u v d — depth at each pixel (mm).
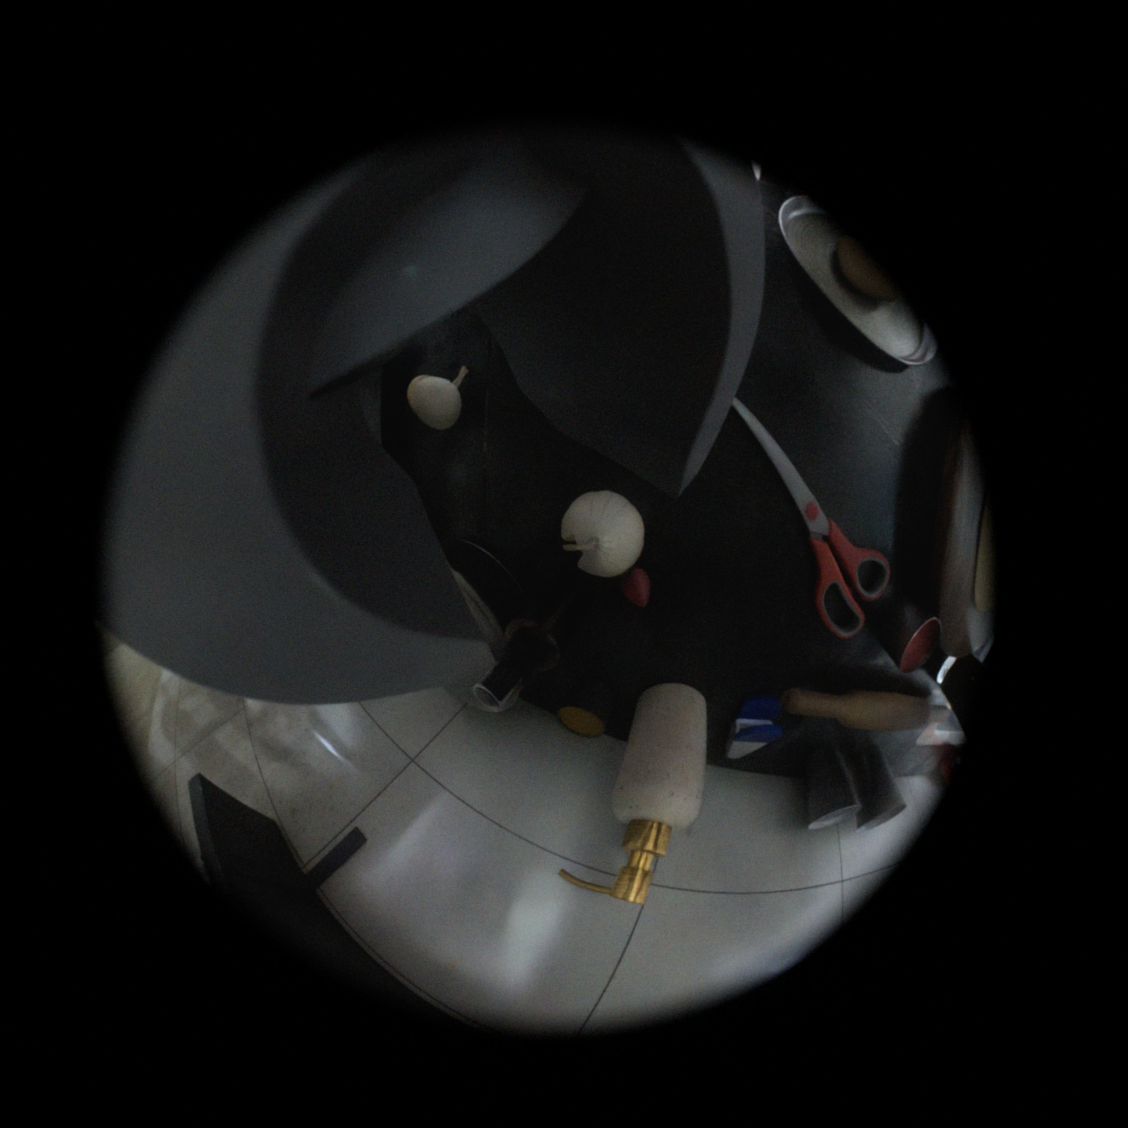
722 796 174
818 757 122
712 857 112
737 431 110
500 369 162
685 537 154
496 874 121
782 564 122
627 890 66
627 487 160
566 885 114
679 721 158
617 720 253
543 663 137
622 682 228
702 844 129
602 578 197
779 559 123
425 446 231
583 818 180
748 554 134
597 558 147
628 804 117
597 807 190
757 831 118
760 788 165
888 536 62
